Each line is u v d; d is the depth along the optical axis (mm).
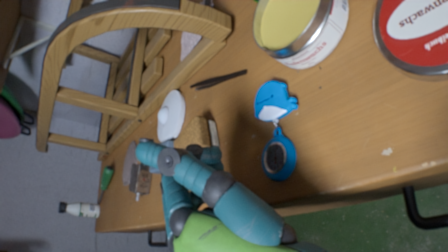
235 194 145
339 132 204
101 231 743
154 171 435
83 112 1313
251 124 292
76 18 307
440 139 145
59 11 719
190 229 142
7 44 644
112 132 818
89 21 305
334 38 213
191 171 156
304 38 206
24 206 1117
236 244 133
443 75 141
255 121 288
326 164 208
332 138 208
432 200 742
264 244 132
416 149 156
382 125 177
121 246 1360
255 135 283
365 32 201
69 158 1329
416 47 155
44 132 620
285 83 263
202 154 205
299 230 1125
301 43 210
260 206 143
